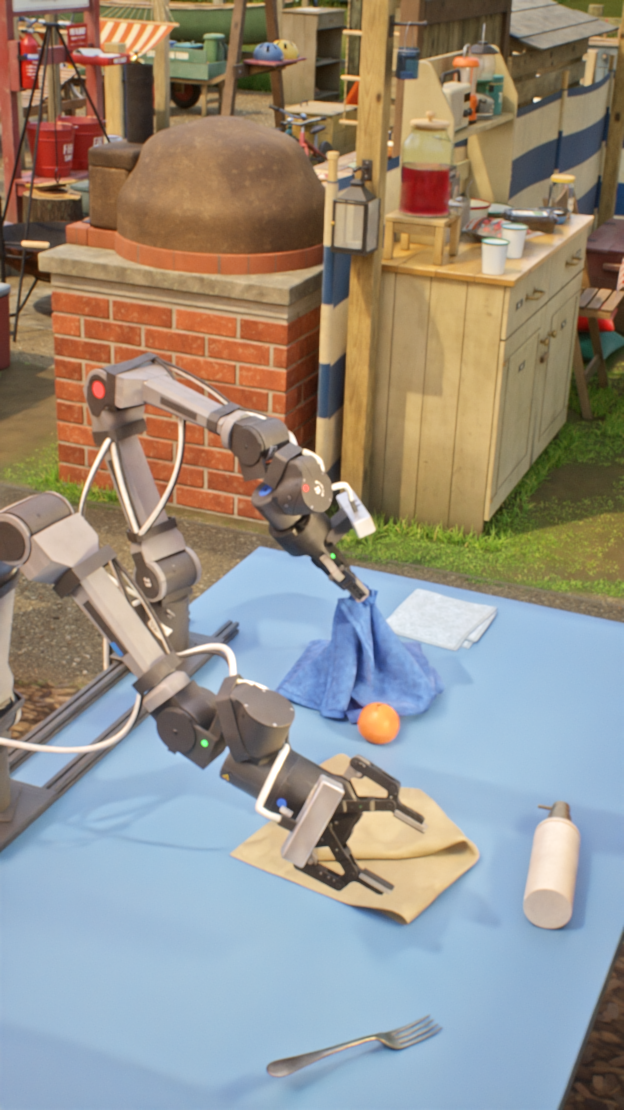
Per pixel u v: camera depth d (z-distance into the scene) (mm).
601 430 5622
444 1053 1439
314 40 14691
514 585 4317
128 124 4672
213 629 2268
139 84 4605
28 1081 1385
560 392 5324
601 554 4558
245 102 15075
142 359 2025
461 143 5256
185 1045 1436
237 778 1509
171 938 1583
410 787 1876
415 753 1953
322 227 4597
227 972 1536
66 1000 1488
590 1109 2420
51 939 1575
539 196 6775
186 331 4527
